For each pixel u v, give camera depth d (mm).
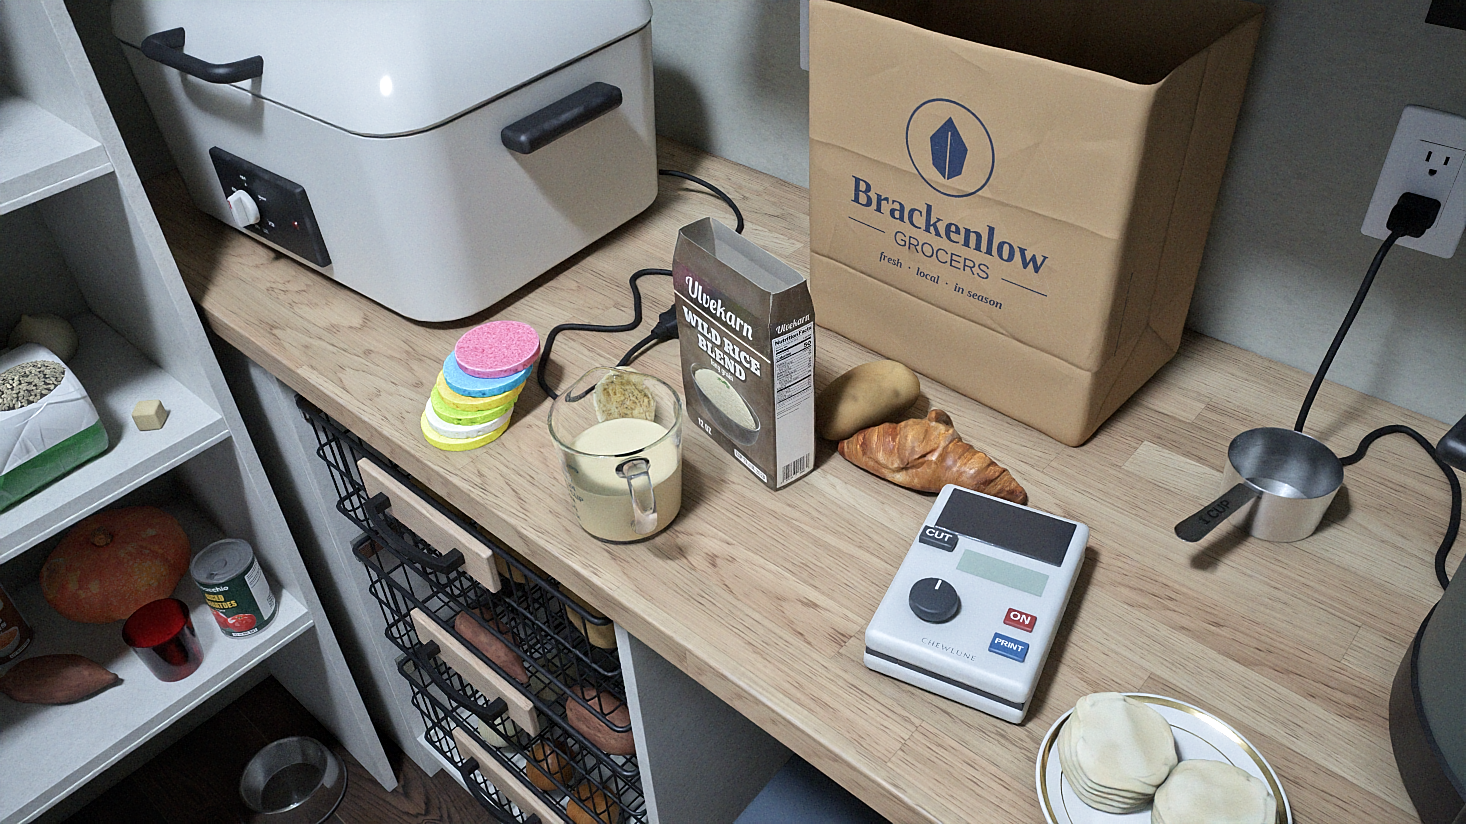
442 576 1620
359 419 1056
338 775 1772
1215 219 1015
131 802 1785
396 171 1016
